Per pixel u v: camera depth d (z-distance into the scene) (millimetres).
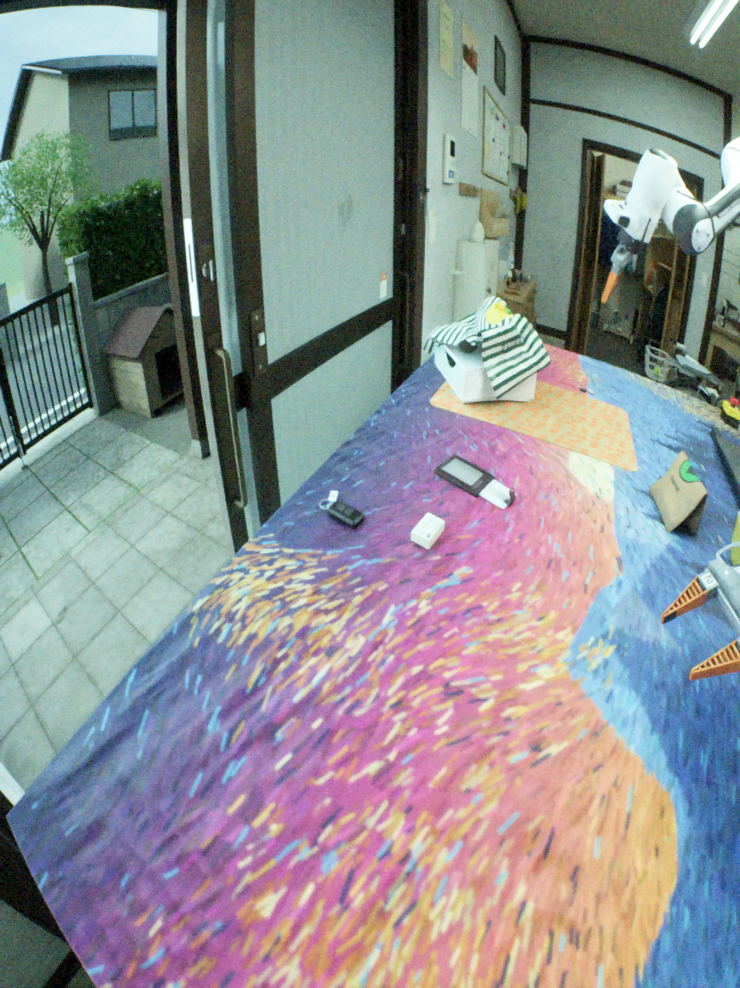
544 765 393
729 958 165
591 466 850
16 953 360
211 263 721
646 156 606
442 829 354
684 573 589
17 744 1125
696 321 3134
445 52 1361
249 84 640
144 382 3070
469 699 464
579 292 3785
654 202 637
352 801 379
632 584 583
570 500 756
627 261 769
